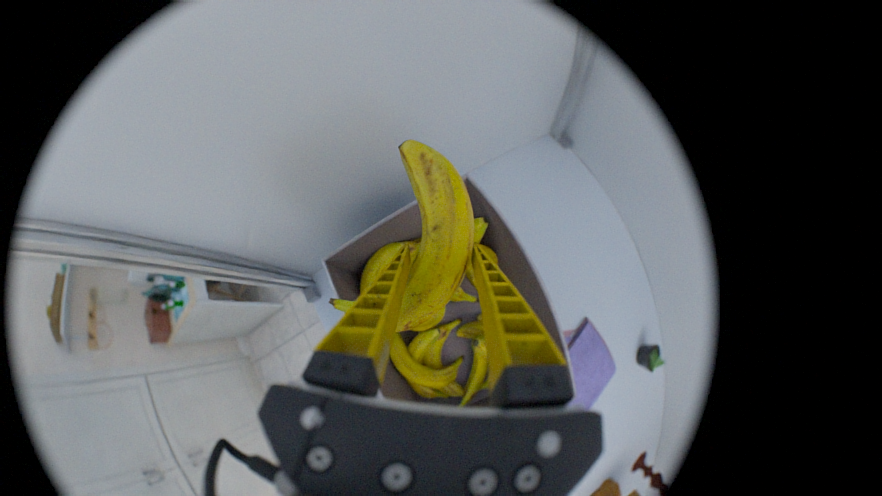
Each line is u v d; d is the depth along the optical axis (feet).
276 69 0.297
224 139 0.425
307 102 0.446
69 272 1.139
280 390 0.207
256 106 0.382
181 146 0.350
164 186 0.418
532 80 0.417
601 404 0.753
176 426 2.702
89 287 1.871
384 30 0.248
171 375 3.167
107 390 1.686
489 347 0.255
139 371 2.534
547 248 1.003
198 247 0.753
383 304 0.332
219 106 0.318
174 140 0.318
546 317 0.700
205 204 0.596
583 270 0.889
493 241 0.929
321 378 0.225
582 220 0.869
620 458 0.506
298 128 0.527
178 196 0.489
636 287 0.650
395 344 1.157
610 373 0.691
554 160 0.914
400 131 0.703
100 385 1.579
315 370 0.235
